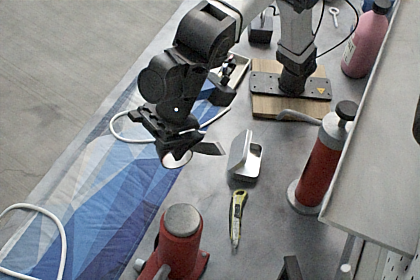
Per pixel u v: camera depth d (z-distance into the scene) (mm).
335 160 986
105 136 1194
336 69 1397
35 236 1032
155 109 908
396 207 557
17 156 2226
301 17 1021
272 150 1214
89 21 2775
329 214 544
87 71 2557
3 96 2415
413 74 684
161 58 790
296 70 1197
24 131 2307
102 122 1217
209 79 936
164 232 877
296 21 1033
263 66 1355
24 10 2780
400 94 659
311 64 1205
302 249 1068
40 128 2325
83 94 2466
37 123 2340
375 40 1279
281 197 1139
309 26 1095
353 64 1347
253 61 1363
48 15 2774
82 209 1077
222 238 1067
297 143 1233
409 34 732
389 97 654
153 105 915
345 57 1366
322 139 957
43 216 1059
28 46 2623
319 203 1117
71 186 1107
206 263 1031
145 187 1122
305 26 1078
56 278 985
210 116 1258
